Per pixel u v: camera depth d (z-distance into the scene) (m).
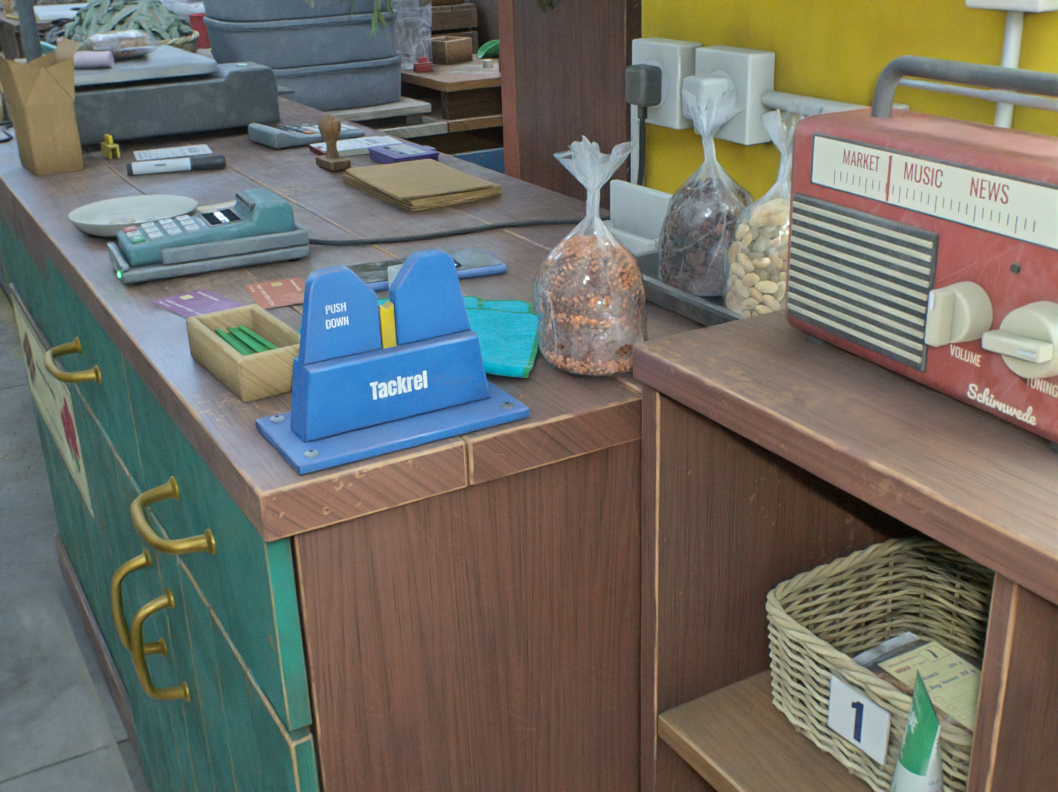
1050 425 0.613
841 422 0.666
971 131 0.678
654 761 0.911
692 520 0.849
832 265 0.736
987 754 0.601
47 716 2.041
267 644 0.837
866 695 0.783
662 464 0.818
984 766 0.605
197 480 0.932
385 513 0.815
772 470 0.873
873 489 0.621
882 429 0.656
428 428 0.807
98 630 2.083
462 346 0.826
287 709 0.831
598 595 0.937
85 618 2.177
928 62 0.686
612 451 0.897
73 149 1.705
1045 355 0.578
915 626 0.954
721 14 1.181
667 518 0.836
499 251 1.244
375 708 0.864
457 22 3.204
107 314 1.114
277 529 0.755
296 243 1.225
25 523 2.700
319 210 1.442
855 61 1.039
